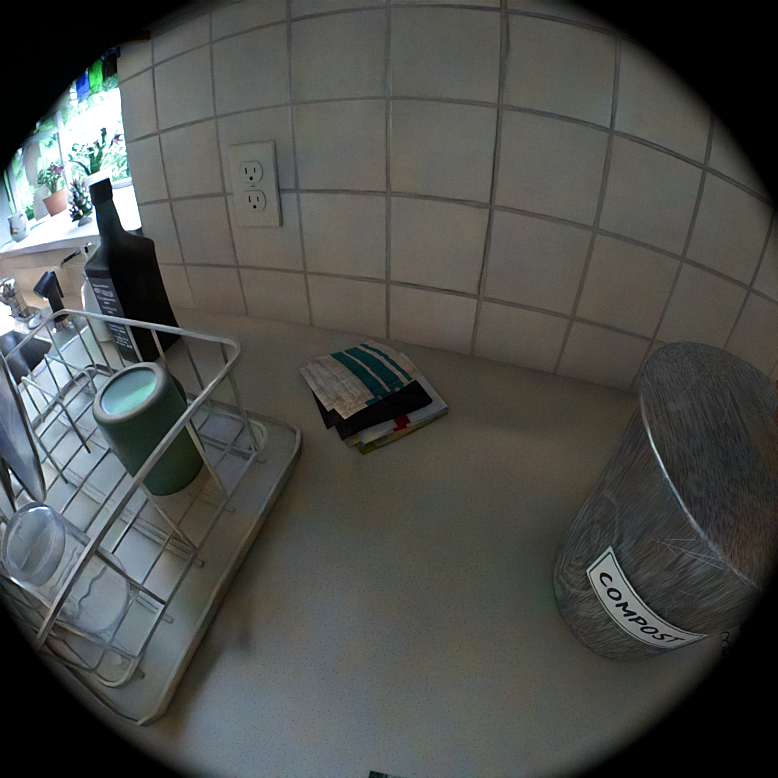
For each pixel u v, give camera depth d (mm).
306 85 311
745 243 252
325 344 507
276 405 425
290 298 518
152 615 236
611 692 188
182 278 553
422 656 233
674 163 245
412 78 284
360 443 384
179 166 415
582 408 418
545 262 375
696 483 122
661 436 145
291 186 403
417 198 375
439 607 263
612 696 185
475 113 293
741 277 278
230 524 309
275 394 438
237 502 326
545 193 325
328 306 507
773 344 298
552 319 416
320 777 157
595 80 225
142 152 407
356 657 233
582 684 199
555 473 353
